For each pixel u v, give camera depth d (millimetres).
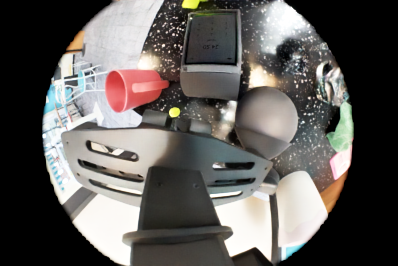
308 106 135
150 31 161
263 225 237
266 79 149
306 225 78
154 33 162
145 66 206
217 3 104
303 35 80
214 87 137
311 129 148
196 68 130
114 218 127
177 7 122
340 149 100
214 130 226
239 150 55
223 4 102
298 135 165
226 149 53
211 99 198
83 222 78
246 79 161
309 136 155
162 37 164
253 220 247
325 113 121
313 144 156
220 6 106
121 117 1517
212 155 52
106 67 1170
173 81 204
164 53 181
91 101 1749
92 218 98
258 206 300
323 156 152
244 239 187
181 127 114
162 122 80
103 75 1264
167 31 155
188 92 159
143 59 198
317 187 188
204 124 91
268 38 113
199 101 208
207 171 55
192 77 136
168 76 202
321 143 146
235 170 61
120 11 656
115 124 1679
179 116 238
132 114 1389
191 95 167
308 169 182
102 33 882
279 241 106
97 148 2036
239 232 203
